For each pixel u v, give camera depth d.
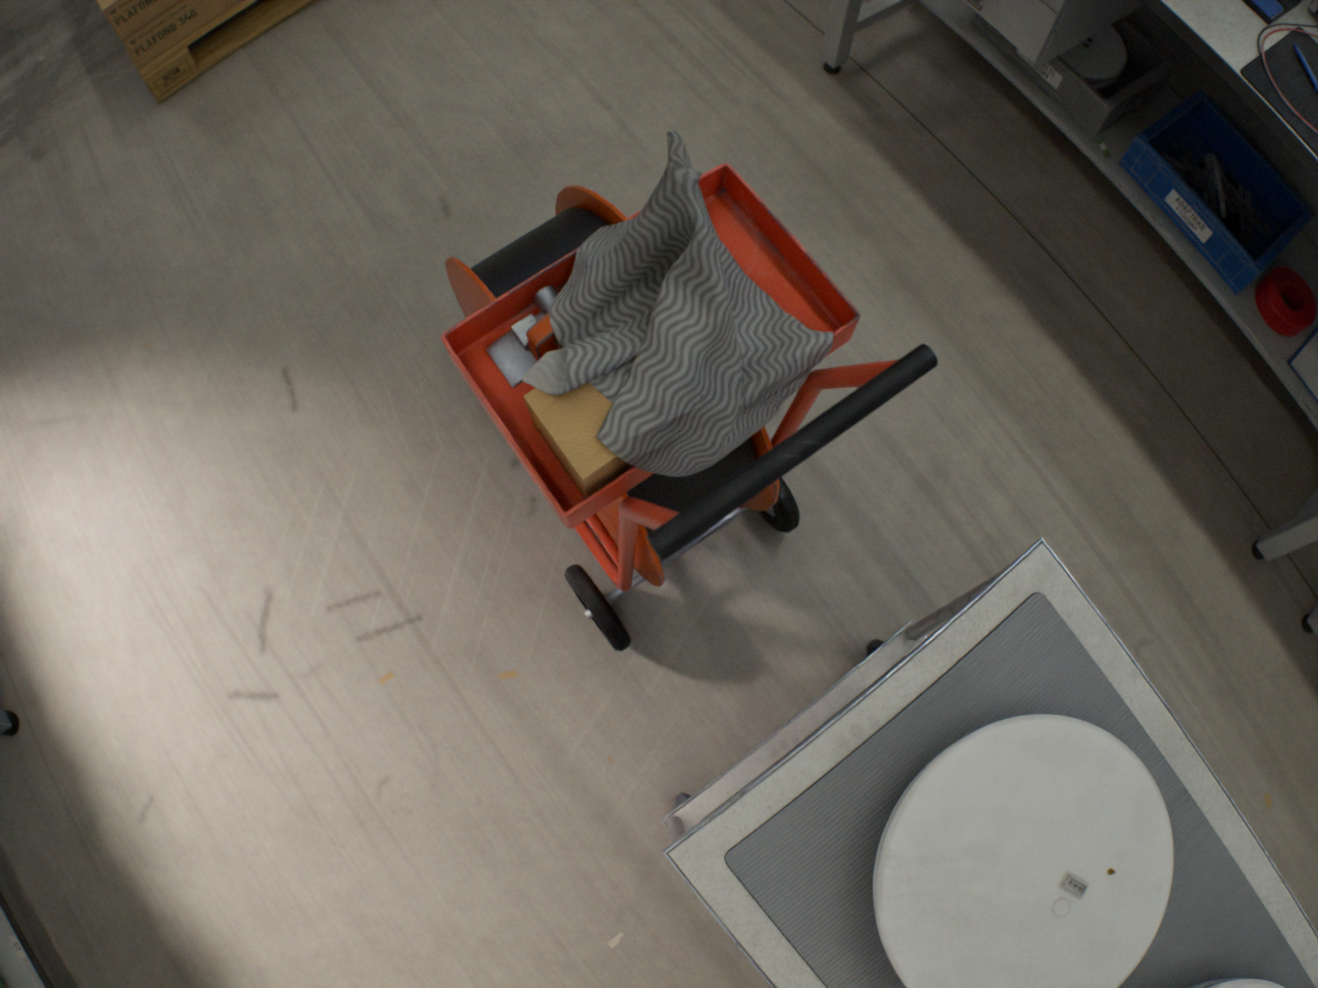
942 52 2.207
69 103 2.207
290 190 2.093
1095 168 2.117
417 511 1.882
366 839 1.707
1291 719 1.751
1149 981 0.898
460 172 2.097
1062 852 0.865
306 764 1.745
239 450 1.917
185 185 2.107
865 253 2.038
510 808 1.728
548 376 0.994
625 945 1.658
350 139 2.130
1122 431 1.929
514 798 1.733
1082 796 0.880
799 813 0.962
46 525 1.872
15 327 2.011
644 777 1.745
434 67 2.188
